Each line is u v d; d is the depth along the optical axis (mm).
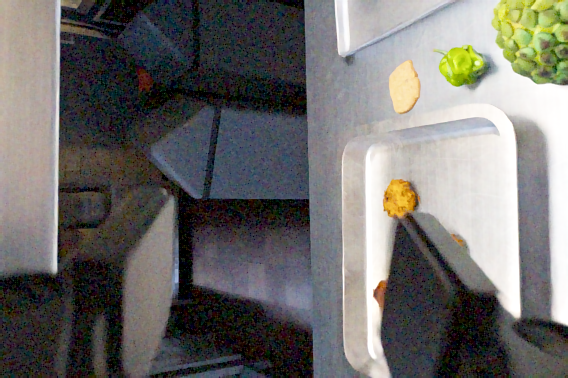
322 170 798
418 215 107
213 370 2515
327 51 795
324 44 802
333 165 776
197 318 3574
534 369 61
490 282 78
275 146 2141
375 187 695
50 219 198
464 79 558
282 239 2690
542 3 400
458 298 76
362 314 697
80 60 3396
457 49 549
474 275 80
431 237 95
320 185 802
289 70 2394
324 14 804
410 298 95
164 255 105
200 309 3536
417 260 93
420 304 89
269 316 2778
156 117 2098
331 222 776
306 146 2220
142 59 2301
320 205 800
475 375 71
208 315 3425
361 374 653
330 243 777
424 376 84
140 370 92
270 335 2765
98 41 3053
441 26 610
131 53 2315
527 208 514
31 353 55
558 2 404
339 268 695
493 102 549
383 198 682
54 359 54
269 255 2794
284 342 2649
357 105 733
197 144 1961
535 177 507
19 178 193
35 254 194
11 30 196
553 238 491
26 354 55
